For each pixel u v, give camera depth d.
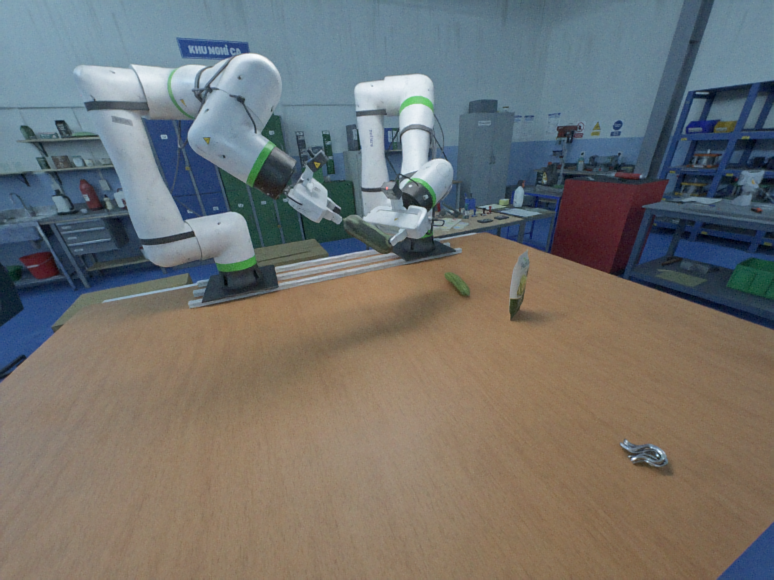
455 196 6.020
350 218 0.724
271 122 3.807
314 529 0.398
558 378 0.623
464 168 5.589
